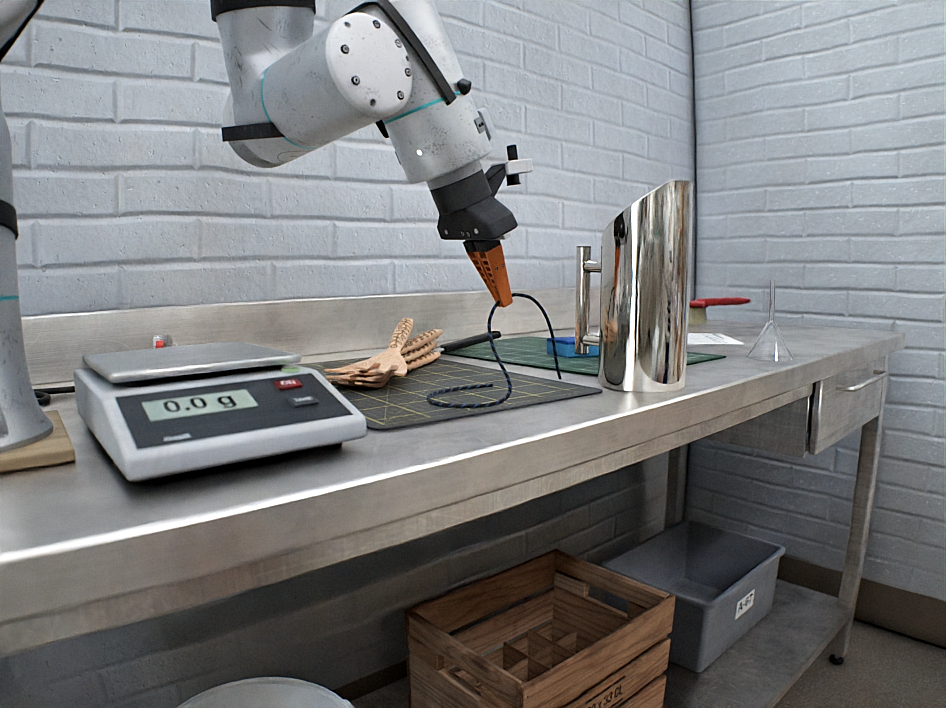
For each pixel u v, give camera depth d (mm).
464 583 1506
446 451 499
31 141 845
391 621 1375
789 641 1338
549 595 1324
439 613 1127
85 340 864
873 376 1288
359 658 1329
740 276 1895
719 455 2013
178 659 1068
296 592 1216
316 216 1166
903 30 1424
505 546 1583
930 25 1375
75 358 857
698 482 2084
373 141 1224
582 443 582
